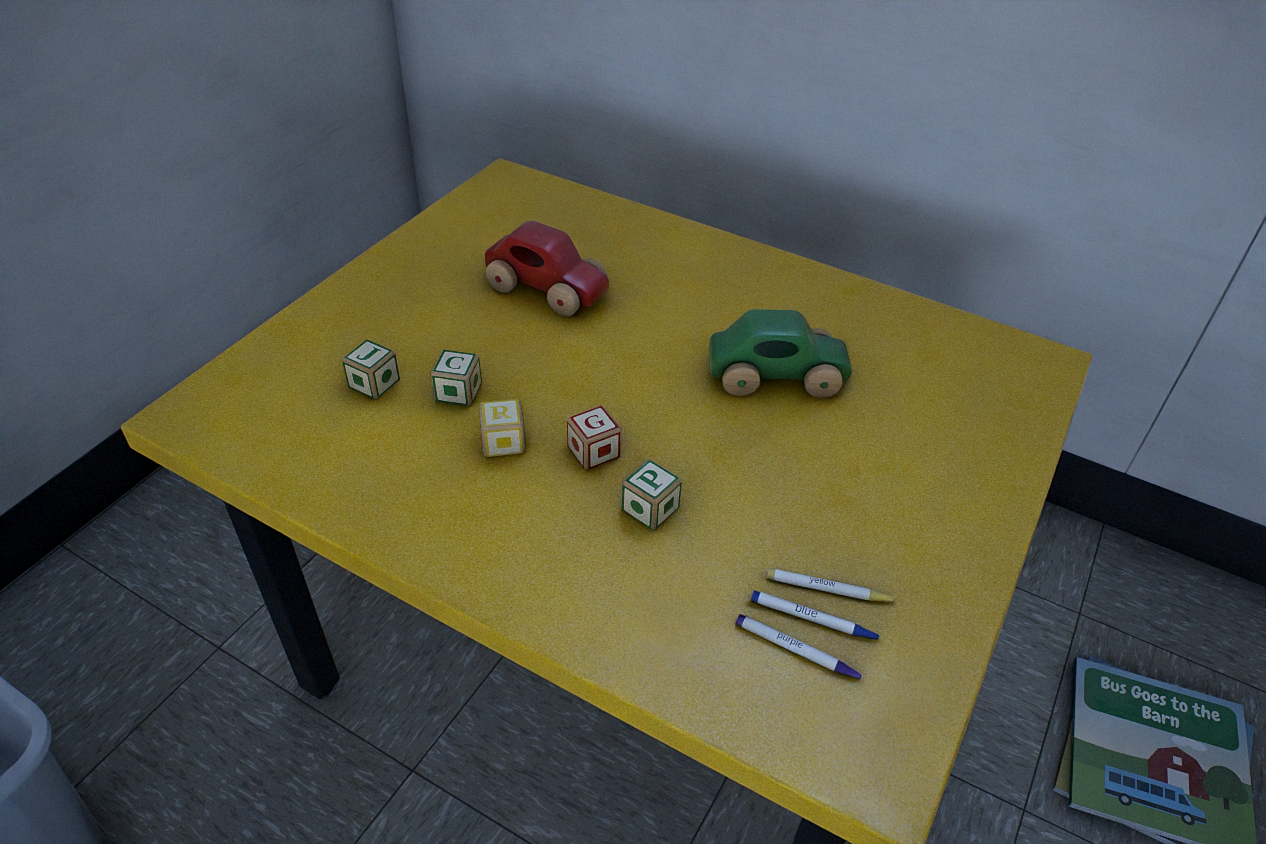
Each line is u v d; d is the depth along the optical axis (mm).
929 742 603
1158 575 1274
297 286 1482
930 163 1155
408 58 1482
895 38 1086
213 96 1212
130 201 1162
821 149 1219
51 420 1176
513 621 661
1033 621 1215
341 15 1351
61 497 1229
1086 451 1286
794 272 981
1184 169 1010
